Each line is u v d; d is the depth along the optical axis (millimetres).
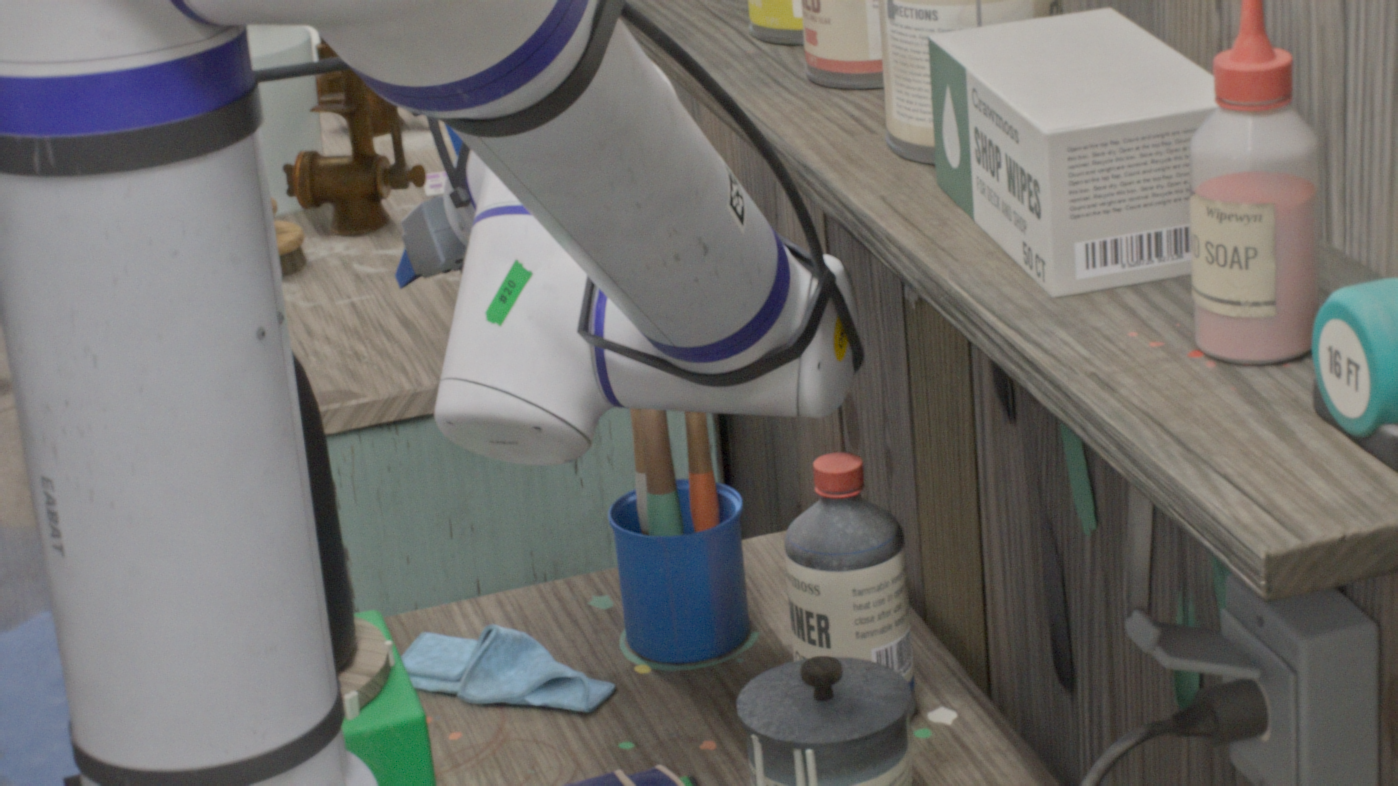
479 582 2711
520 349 1684
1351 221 1440
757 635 2222
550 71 1257
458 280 2871
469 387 1684
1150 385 1308
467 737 2112
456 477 2664
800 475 2575
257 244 1269
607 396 1699
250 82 1260
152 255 1229
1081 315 1396
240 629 1300
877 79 1781
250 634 1303
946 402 2130
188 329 1246
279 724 1326
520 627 2272
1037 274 1438
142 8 1191
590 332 1678
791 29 1888
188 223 1232
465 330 1705
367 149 3024
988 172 1493
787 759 1828
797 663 1909
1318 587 1154
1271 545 1145
